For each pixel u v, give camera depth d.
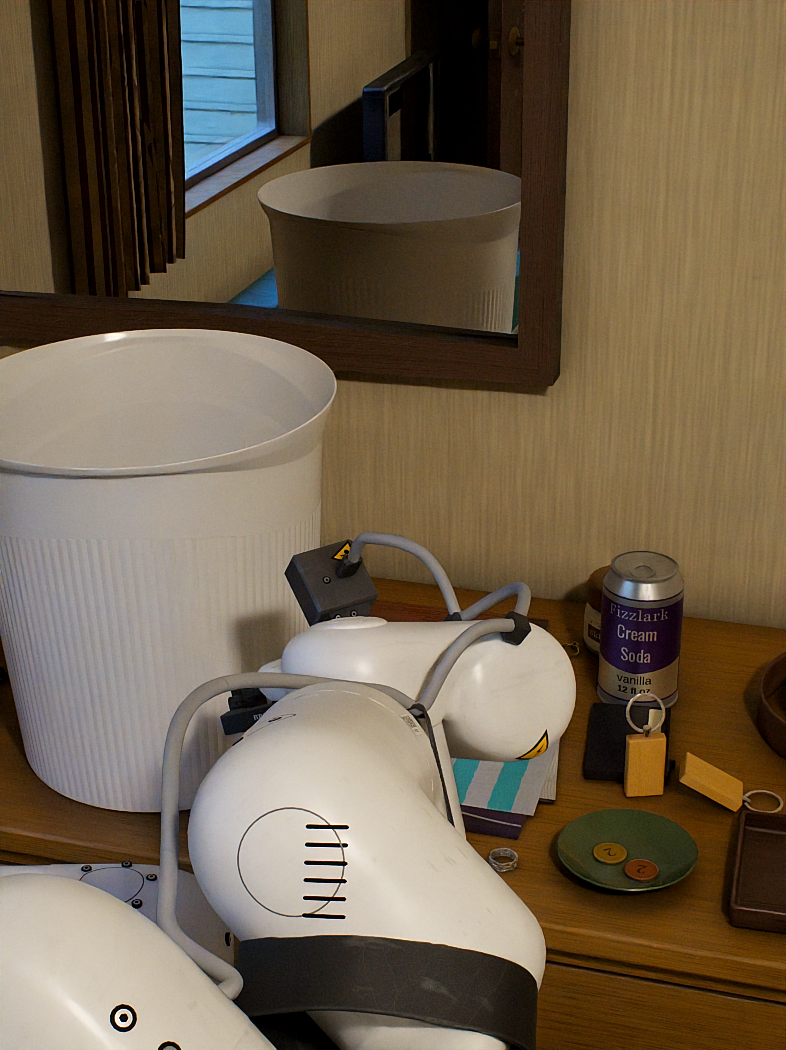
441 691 0.879
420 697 0.868
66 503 1.183
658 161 1.442
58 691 1.271
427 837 0.609
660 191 1.451
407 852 0.601
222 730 1.283
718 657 1.518
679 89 1.413
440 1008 0.580
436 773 0.743
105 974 0.527
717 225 1.449
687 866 1.216
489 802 1.306
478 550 1.638
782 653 1.453
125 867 0.844
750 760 1.365
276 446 1.201
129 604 1.215
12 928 0.525
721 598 1.585
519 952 0.605
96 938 0.533
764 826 1.271
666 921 1.182
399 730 0.693
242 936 0.612
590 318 1.514
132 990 0.528
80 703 1.266
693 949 1.155
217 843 0.602
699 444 1.531
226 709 1.277
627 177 1.455
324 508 1.668
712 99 1.409
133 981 0.530
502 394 1.567
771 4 1.366
